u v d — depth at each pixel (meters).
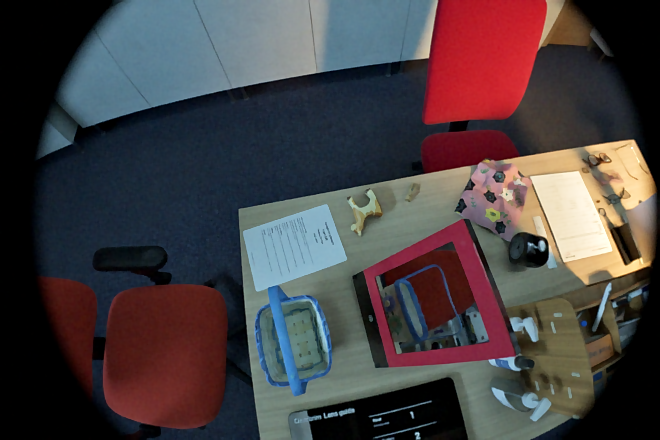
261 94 2.005
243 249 0.794
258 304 0.734
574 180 0.859
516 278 0.747
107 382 0.804
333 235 0.805
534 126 1.861
